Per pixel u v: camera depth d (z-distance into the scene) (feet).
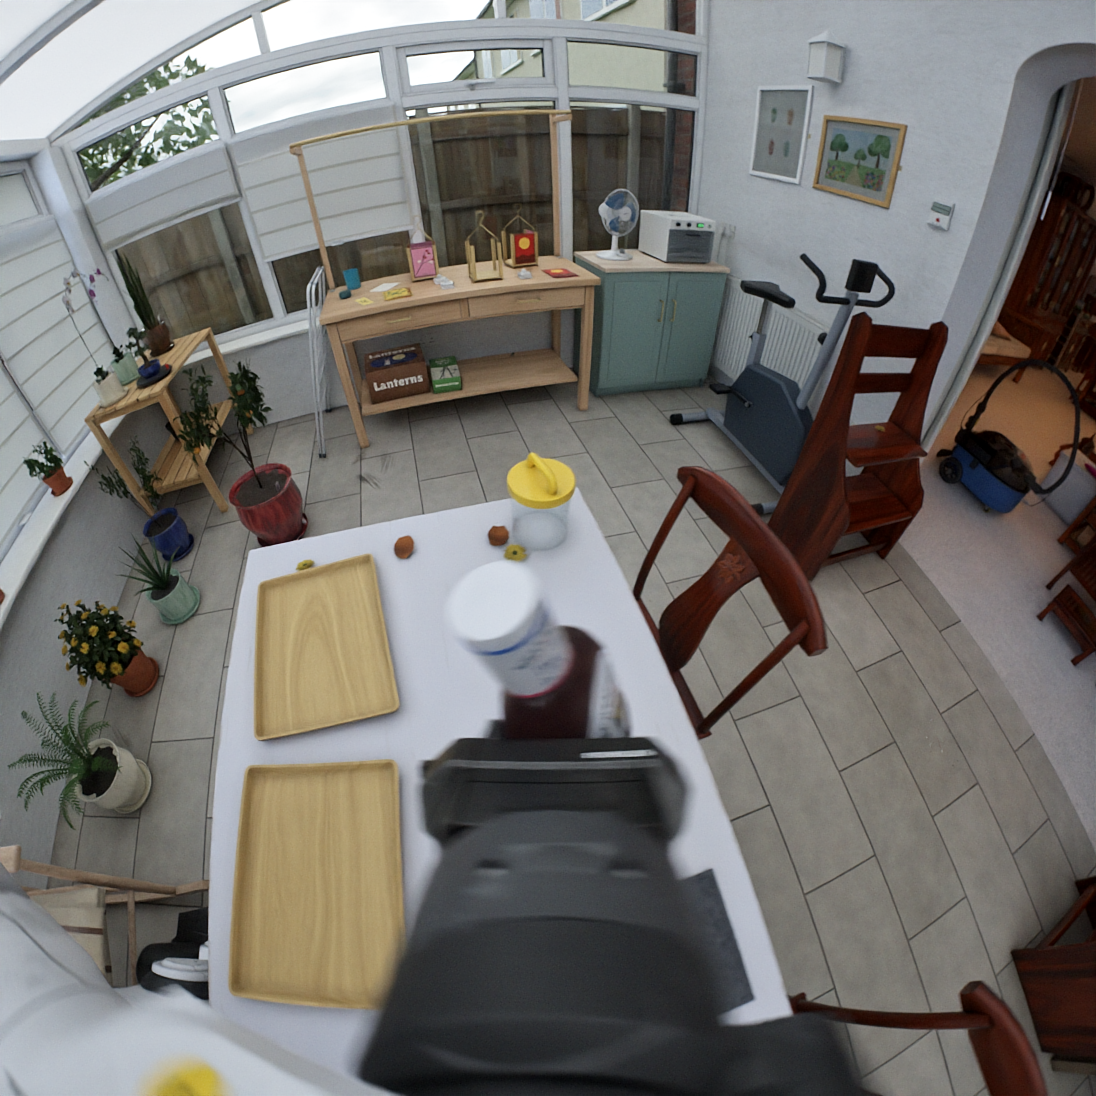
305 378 8.937
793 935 2.687
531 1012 0.179
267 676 2.589
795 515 5.226
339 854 1.882
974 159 2.052
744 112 4.936
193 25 3.683
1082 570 3.484
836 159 3.832
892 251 3.714
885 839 2.966
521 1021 0.175
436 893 0.330
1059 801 2.327
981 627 4.090
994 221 2.344
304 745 2.283
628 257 6.904
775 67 3.836
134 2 2.463
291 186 6.306
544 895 0.274
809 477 4.810
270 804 2.066
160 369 6.144
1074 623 3.198
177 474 7.082
